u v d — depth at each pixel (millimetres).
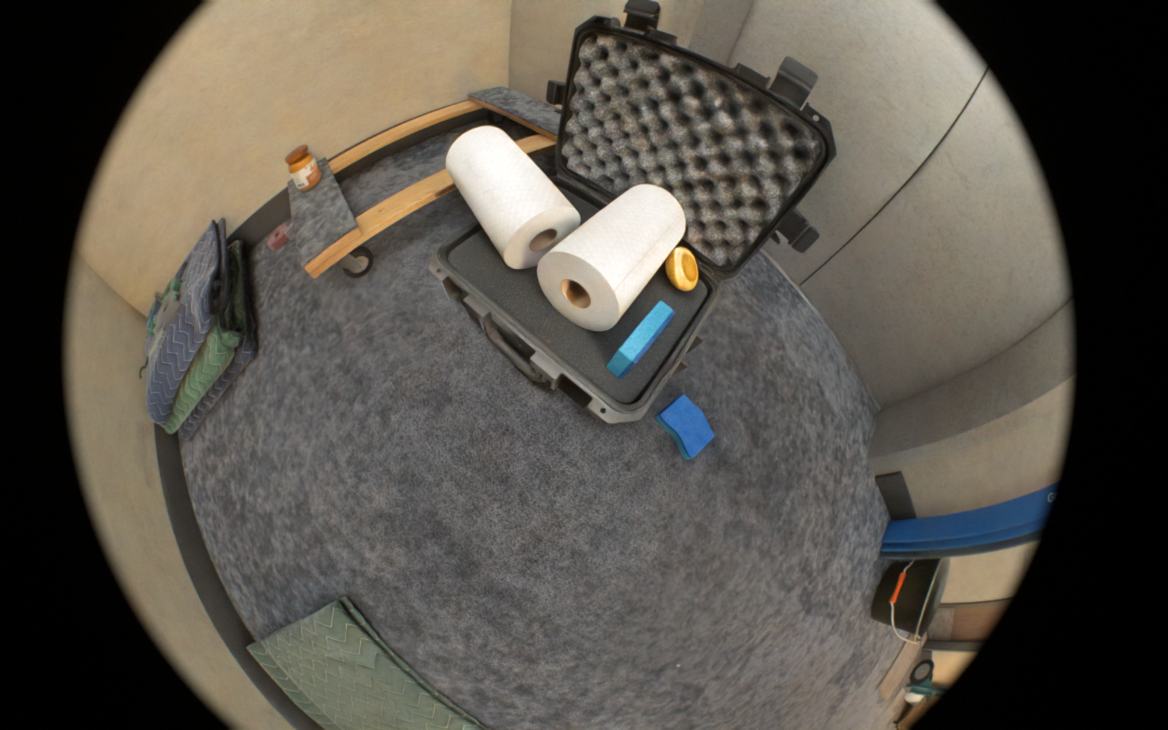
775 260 720
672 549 415
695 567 403
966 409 219
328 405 430
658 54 252
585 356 401
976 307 194
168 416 206
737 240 396
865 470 504
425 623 311
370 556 344
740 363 571
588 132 421
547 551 397
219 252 336
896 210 325
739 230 392
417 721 178
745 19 286
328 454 397
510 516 413
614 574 391
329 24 216
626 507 439
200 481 269
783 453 503
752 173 311
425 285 550
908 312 406
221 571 195
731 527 436
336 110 466
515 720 233
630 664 315
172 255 252
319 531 337
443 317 528
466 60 601
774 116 220
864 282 500
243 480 322
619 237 334
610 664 314
